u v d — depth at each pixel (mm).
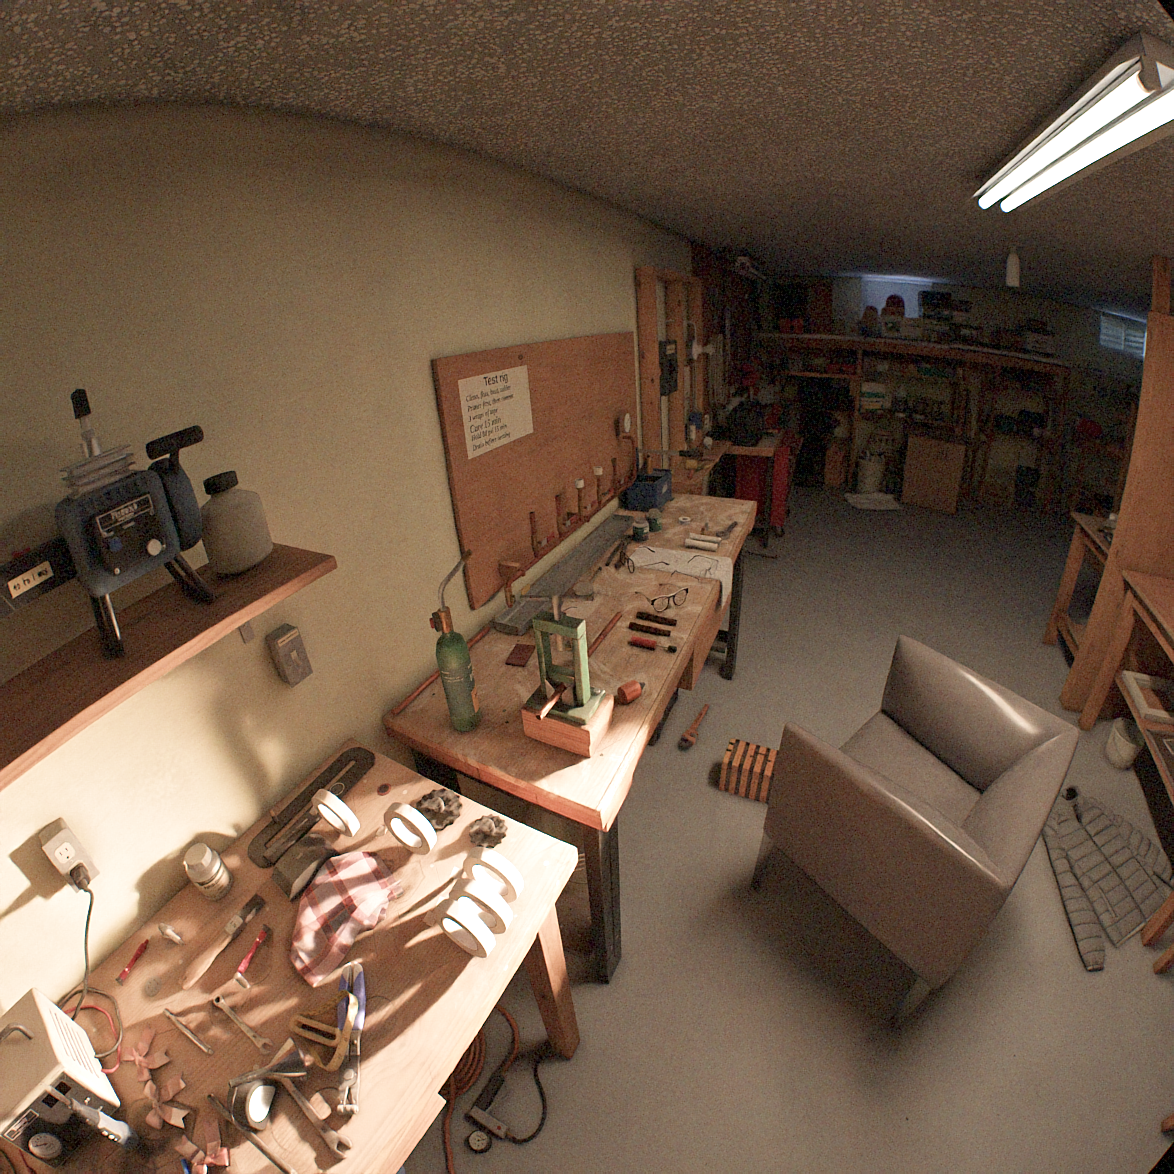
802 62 675
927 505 4440
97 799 600
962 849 843
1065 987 921
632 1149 926
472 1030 582
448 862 815
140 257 559
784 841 1362
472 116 926
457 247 1192
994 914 762
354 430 1022
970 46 455
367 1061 519
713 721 2345
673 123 1045
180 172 569
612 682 1253
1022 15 312
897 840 984
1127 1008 728
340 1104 460
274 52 499
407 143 970
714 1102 1007
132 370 597
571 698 1040
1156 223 767
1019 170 767
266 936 675
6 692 431
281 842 838
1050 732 1064
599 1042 1200
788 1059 1069
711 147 1216
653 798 1991
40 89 279
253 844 835
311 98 680
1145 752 1532
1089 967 919
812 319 4708
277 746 938
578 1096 1067
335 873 770
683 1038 1182
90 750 593
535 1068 1134
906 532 4013
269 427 843
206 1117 401
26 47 191
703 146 1211
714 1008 1246
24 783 484
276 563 710
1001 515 4197
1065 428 3773
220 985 586
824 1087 973
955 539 3809
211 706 800
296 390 879
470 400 1314
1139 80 223
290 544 923
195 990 569
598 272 1891
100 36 270
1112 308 2946
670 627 1446
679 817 1893
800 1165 805
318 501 969
